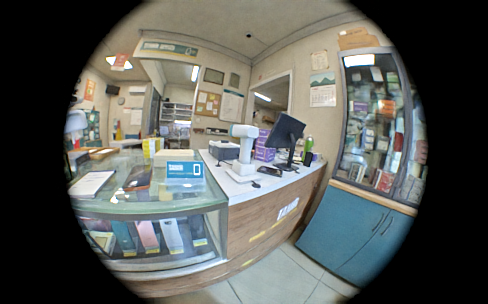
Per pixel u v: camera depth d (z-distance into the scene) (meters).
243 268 0.413
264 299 0.224
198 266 0.215
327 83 0.711
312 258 0.518
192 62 1.173
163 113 2.662
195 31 0.815
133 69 1.202
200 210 0.168
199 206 0.168
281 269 0.472
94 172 0.087
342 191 0.449
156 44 0.693
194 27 0.728
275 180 0.316
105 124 1.373
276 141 0.447
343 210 0.416
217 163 0.418
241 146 0.307
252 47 1.274
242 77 1.762
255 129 0.283
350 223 0.349
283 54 1.104
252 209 0.259
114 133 1.648
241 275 0.429
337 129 0.710
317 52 0.689
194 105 1.425
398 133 0.196
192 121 1.474
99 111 0.907
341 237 0.366
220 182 0.263
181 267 0.176
